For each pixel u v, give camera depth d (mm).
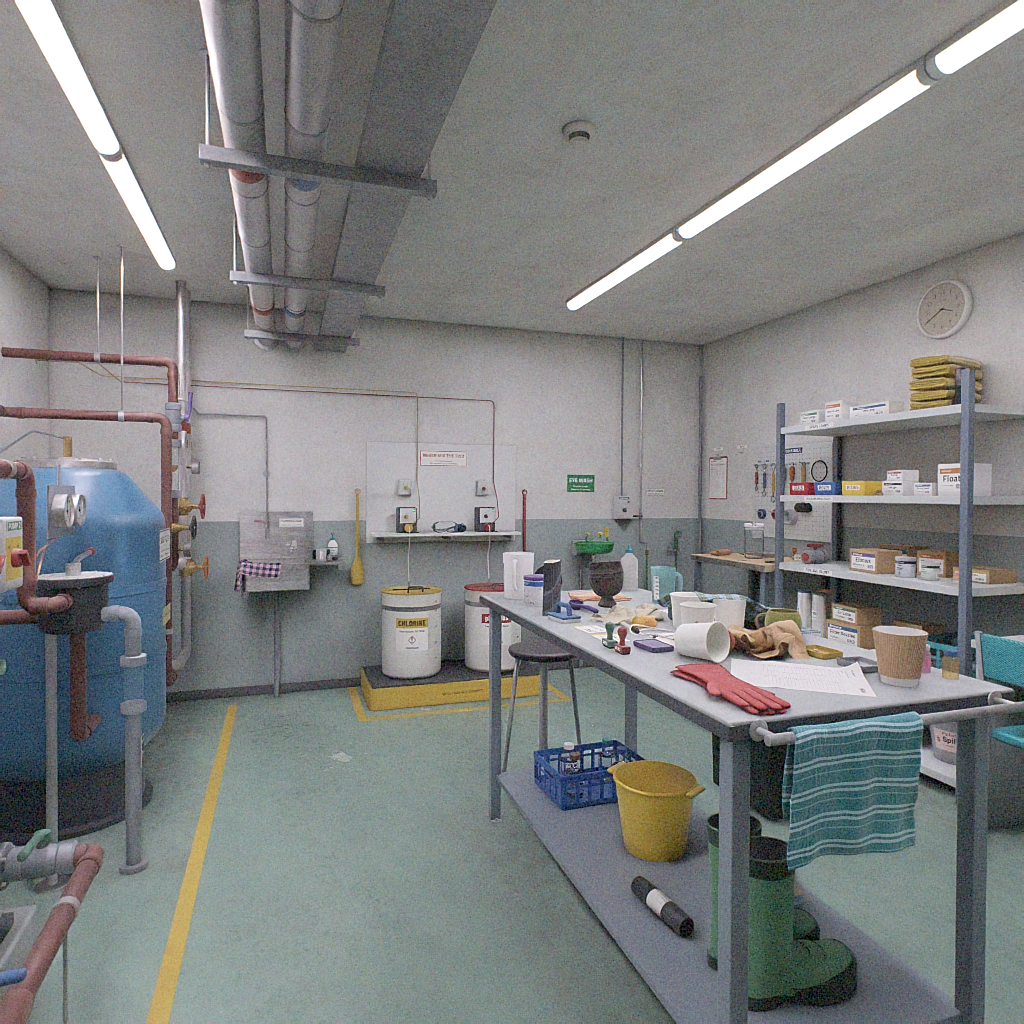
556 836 2188
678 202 2731
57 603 2079
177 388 3522
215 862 2355
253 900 2137
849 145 2280
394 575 4582
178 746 3429
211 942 1936
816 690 1389
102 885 2214
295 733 3623
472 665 4364
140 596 2659
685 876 1962
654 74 1900
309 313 4383
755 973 1448
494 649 2655
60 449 3953
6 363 3325
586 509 5028
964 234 3049
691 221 2848
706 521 5273
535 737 3582
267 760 3255
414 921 2036
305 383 4382
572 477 4984
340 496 4462
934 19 1675
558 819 2302
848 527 3946
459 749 3408
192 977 1796
